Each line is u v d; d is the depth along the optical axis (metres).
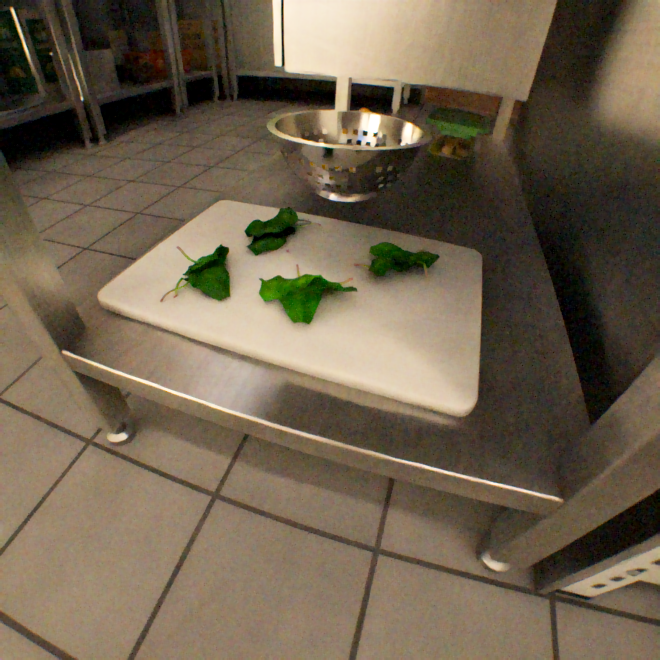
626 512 0.254
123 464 0.438
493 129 1.013
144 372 0.316
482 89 0.626
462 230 0.547
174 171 1.213
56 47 1.174
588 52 0.523
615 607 0.333
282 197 0.604
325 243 0.465
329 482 0.440
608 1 0.469
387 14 0.592
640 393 0.191
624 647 0.306
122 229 0.894
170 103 2.182
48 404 0.495
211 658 0.298
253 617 0.326
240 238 0.467
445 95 2.883
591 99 0.487
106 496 0.405
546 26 0.533
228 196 0.602
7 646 0.286
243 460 0.456
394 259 0.415
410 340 0.341
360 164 0.502
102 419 0.405
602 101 0.449
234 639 0.311
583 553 0.290
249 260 0.429
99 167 1.252
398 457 0.268
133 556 0.359
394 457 0.268
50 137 1.593
